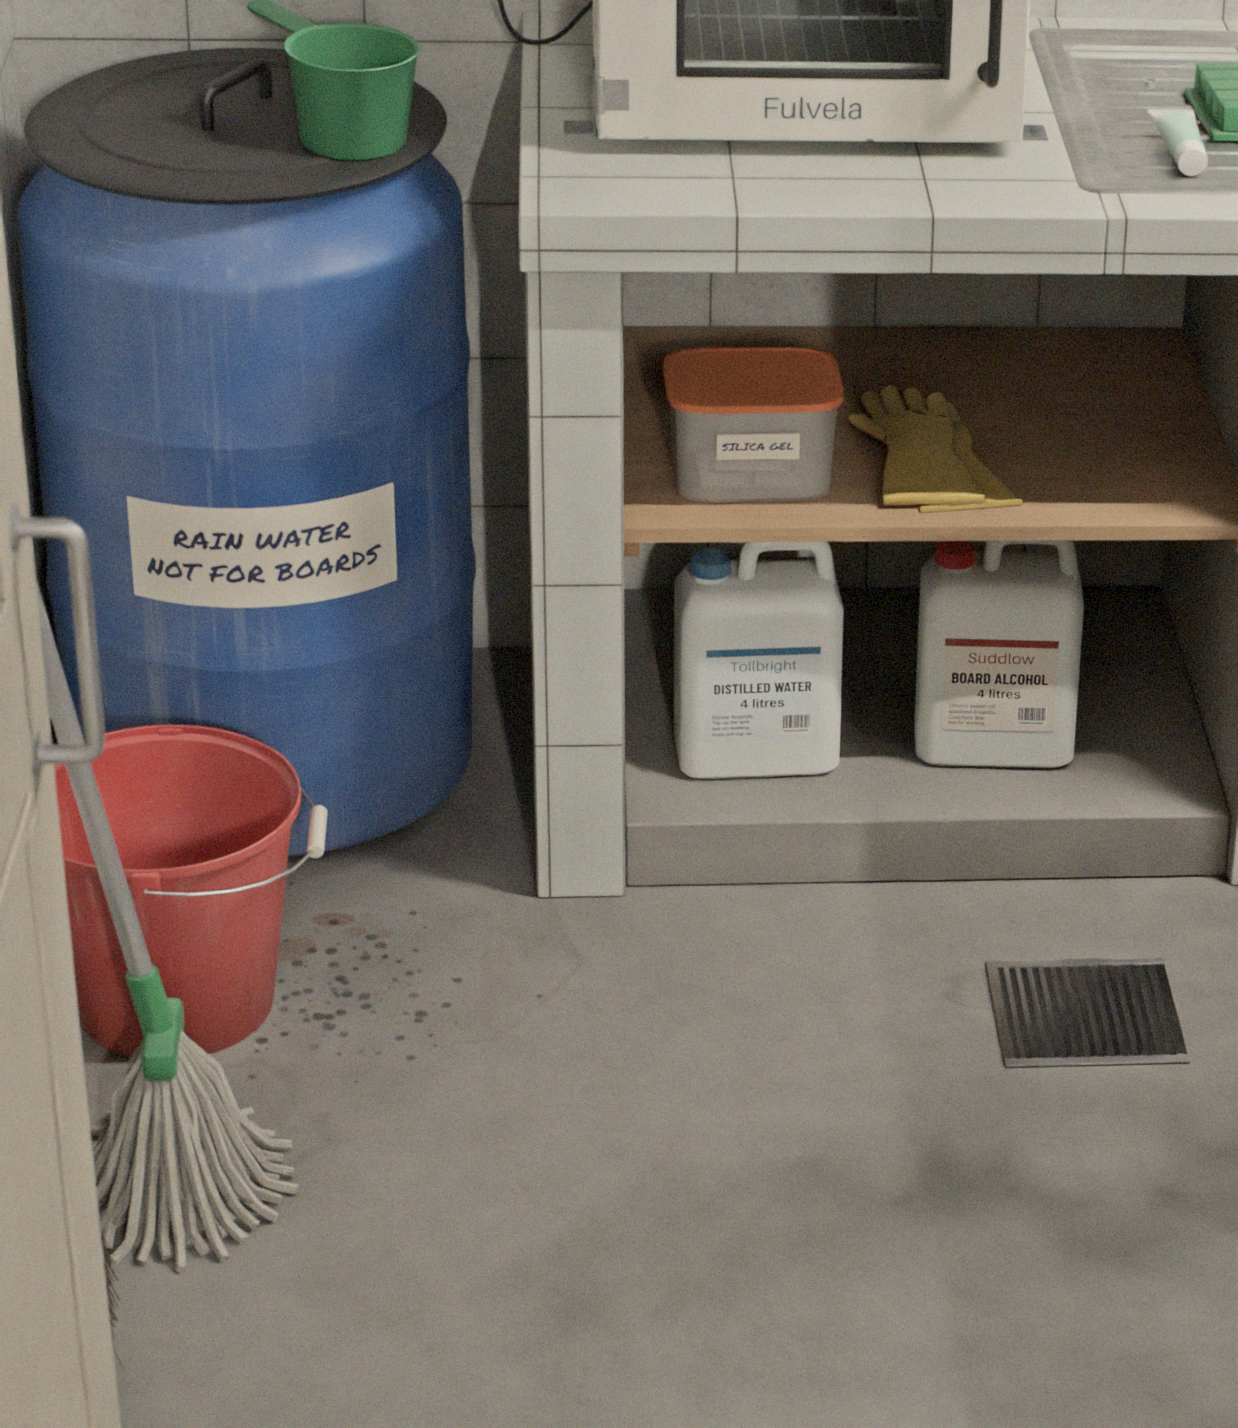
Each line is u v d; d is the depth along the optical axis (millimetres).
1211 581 4344
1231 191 3846
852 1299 3568
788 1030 3952
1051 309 4490
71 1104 2737
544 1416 3394
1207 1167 3788
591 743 4047
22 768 2529
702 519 3990
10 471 2476
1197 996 4057
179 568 3958
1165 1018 4012
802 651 4150
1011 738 4259
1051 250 3782
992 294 4470
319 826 3823
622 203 3725
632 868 4161
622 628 3980
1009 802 4222
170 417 3867
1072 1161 3782
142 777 3911
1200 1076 3926
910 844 4193
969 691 4222
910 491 4042
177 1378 3405
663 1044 3915
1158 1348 3533
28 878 2554
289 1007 3930
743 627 4121
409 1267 3567
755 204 3743
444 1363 3449
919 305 4465
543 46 4106
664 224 3712
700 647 4124
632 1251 3611
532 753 4415
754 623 4121
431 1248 3595
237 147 3858
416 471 4022
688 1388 3440
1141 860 4245
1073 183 3846
